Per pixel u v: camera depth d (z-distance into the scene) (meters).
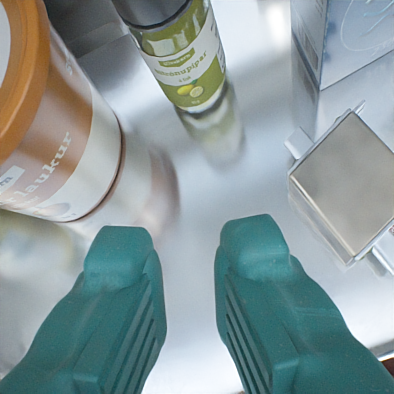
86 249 0.252
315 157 0.195
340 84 0.229
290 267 0.093
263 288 0.087
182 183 0.243
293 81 0.237
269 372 0.070
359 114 0.213
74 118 0.196
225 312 0.100
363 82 0.226
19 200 0.200
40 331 0.083
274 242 0.091
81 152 0.210
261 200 0.228
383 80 0.223
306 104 0.232
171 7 0.166
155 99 0.261
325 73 0.216
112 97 0.270
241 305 0.085
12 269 0.263
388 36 0.209
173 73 0.204
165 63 0.195
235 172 0.235
